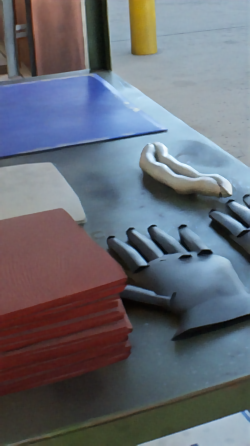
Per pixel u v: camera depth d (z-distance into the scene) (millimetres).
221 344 611
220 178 894
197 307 649
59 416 521
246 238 775
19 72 3505
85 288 561
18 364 540
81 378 565
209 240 795
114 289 572
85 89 1364
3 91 1362
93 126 1155
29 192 896
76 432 511
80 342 558
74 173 982
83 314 563
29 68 3655
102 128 1145
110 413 526
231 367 580
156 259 730
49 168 974
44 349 547
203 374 572
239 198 898
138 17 3848
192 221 840
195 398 552
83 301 558
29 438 496
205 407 559
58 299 547
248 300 663
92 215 857
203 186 885
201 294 668
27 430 505
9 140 1096
